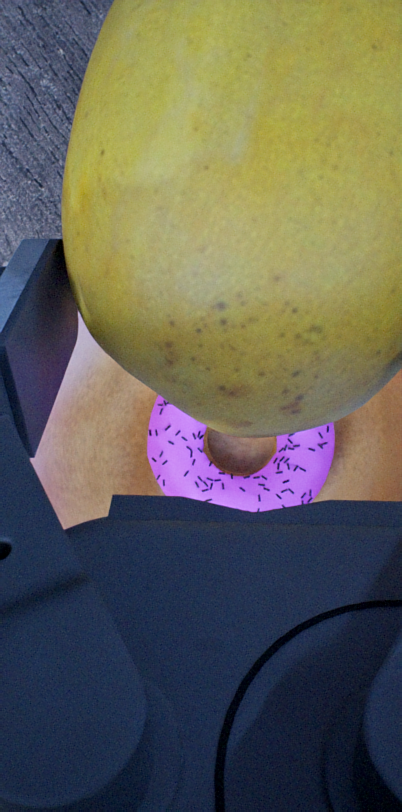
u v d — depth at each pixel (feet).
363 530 0.227
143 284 0.342
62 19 1.497
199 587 0.213
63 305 0.420
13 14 1.511
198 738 0.177
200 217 0.324
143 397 1.362
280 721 0.179
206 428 1.286
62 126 1.476
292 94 0.319
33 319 0.364
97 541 0.229
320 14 0.323
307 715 0.180
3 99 1.496
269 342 0.336
